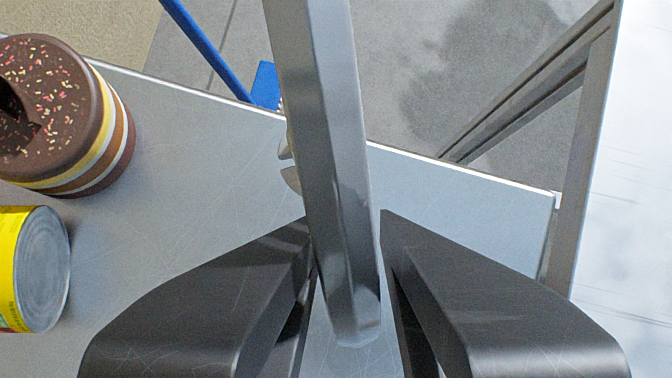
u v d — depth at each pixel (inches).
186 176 15.74
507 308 3.28
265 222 15.72
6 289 12.24
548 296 3.43
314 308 15.49
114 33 44.39
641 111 18.44
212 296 3.47
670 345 17.44
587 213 17.84
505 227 16.17
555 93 25.80
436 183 16.21
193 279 3.73
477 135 33.88
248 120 16.09
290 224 5.08
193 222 15.58
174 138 15.87
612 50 18.77
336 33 3.32
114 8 43.19
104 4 41.41
